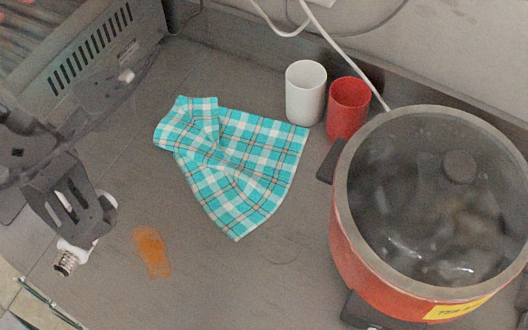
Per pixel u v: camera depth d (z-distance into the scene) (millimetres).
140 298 673
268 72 920
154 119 865
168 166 805
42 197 397
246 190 760
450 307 491
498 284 471
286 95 808
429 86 742
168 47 974
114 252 717
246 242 721
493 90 705
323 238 719
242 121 845
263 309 660
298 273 689
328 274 686
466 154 499
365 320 578
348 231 520
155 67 942
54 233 737
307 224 734
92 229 379
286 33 824
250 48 907
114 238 731
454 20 651
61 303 667
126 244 725
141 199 770
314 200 758
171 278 691
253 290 677
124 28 847
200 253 713
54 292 678
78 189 410
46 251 719
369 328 587
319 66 791
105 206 426
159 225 742
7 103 714
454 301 469
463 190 508
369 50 793
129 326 648
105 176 798
